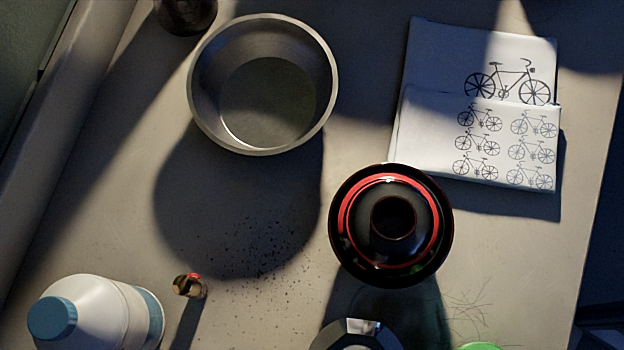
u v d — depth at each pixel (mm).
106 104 718
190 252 667
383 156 688
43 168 656
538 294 641
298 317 644
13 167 606
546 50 703
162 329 633
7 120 605
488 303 641
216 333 643
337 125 700
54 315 463
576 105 695
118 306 513
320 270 657
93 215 683
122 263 667
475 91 698
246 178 687
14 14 569
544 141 665
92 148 704
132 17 748
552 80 694
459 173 660
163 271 663
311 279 654
